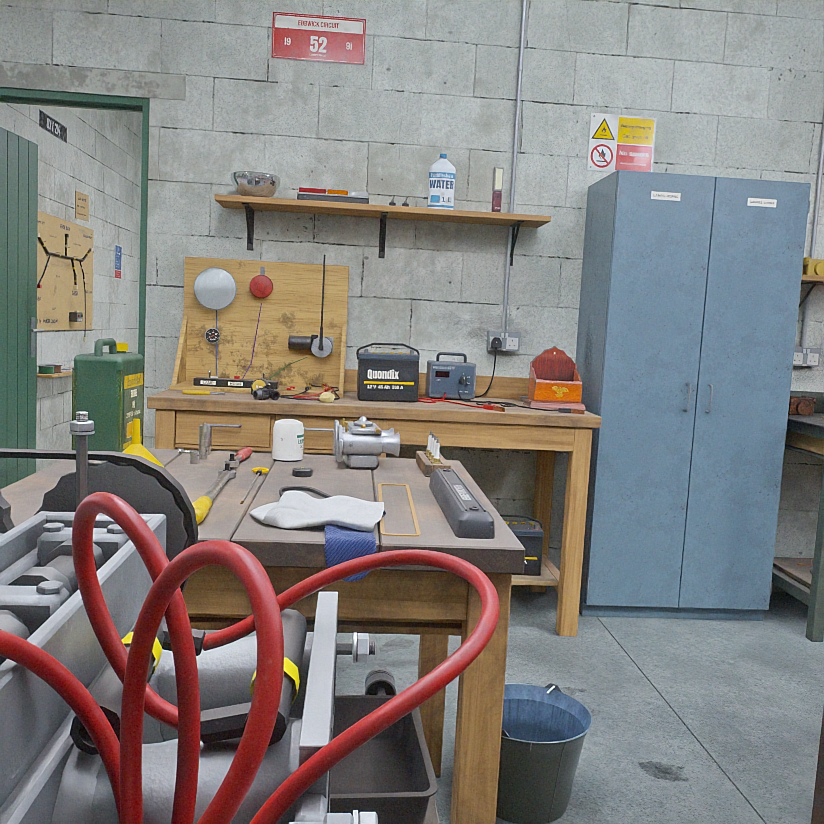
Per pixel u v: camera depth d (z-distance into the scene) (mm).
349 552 1334
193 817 265
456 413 3141
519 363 3814
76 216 6197
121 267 7448
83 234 6325
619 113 3726
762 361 3427
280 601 375
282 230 3669
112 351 2012
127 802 262
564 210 3753
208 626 1436
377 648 3064
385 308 3739
